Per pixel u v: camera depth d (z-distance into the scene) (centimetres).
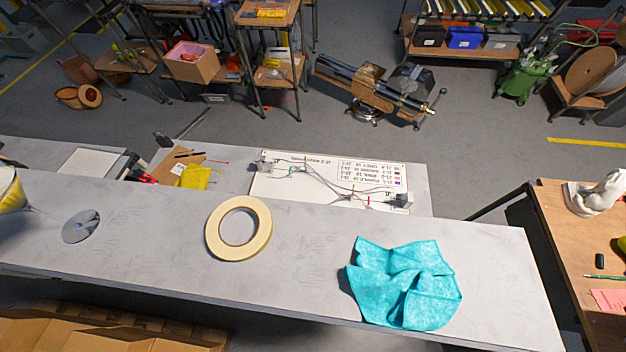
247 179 93.0
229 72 199.8
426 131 212.7
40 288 152.3
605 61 178.1
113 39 183.8
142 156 207.0
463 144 203.8
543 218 81.0
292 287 39.8
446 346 130.5
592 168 187.5
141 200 49.4
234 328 137.8
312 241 43.8
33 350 111.7
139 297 147.9
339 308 38.0
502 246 42.4
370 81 188.4
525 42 247.3
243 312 141.9
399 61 268.7
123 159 96.3
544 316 36.6
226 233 45.1
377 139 209.4
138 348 103.9
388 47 284.0
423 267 39.6
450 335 35.7
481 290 38.8
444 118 220.4
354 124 219.7
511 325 36.2
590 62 189.0
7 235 46.2
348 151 203.4
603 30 210.0
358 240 43.4
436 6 213.0
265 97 243.0
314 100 238.5
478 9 201.6
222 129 221.2
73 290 151.1
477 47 239.2
